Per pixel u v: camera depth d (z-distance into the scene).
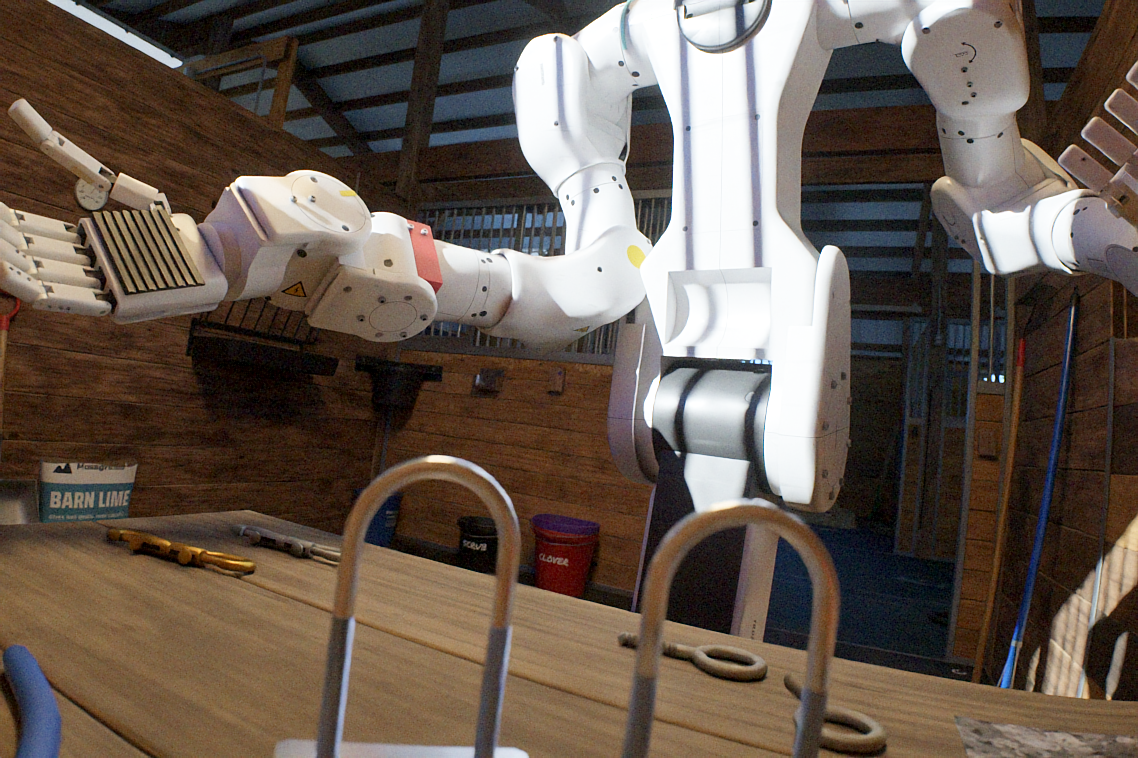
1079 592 1.696
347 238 0.523
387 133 9.297
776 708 0.282
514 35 7.079
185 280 0.455
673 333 0.717
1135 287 0.522
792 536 0.160
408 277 0.563
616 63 0.771
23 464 2.423
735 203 0.660
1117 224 0.529
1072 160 0.336
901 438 8.399
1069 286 2.050
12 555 0.351
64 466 2.373
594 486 3.678
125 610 0.303
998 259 0.711
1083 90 1.875
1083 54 1.847
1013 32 0.538
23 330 2.404
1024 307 2.651
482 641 0.335
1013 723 0.268
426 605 0.384
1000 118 0.653
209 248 0.495
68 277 0.403
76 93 2.515
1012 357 2.805
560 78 0.784
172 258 0.460
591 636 0.363
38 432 2.472
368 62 8.080
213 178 3.136
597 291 0.679
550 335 0.700
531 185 4.168
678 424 0.674
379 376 4.128
